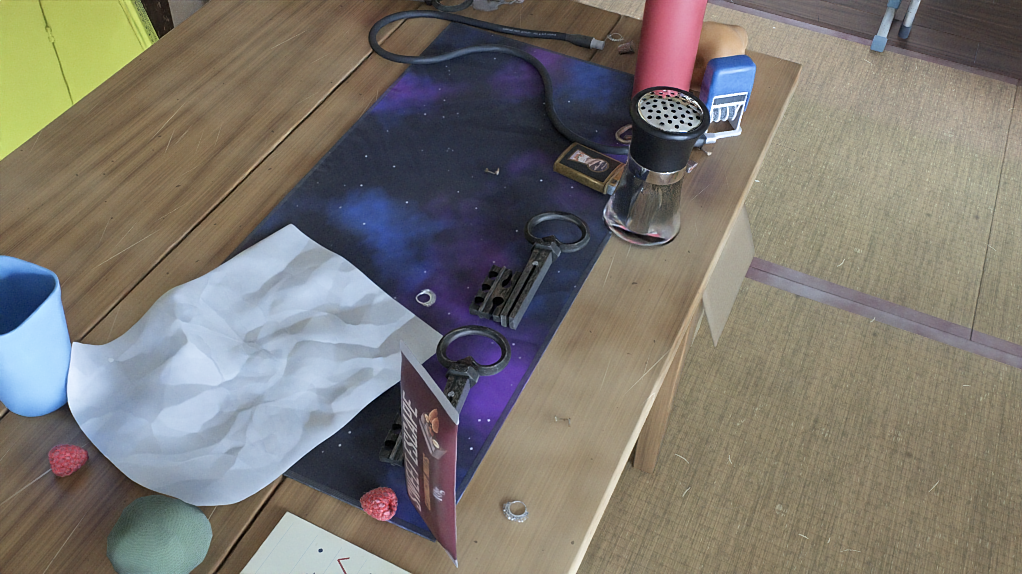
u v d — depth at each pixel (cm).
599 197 87.4
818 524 146.7
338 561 62.5
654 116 75.5
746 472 152.4
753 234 188.8
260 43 101.7
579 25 106.7
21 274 66.7
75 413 68.4
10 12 140.9
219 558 62.8
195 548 60.8
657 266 82.2
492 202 86.4
